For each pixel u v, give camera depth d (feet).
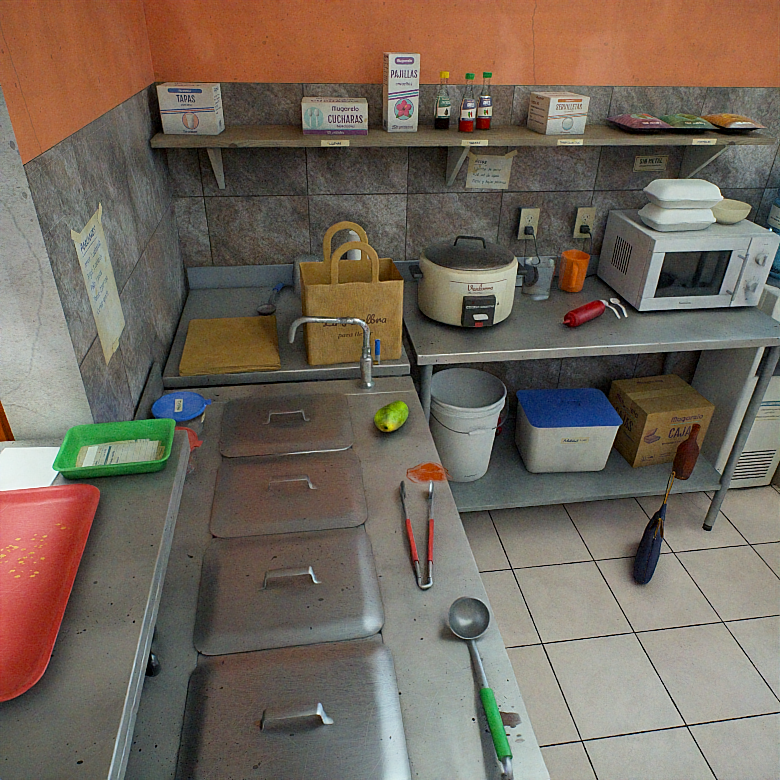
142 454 3.821
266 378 5.966
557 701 6.333
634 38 6.925
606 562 7.943
